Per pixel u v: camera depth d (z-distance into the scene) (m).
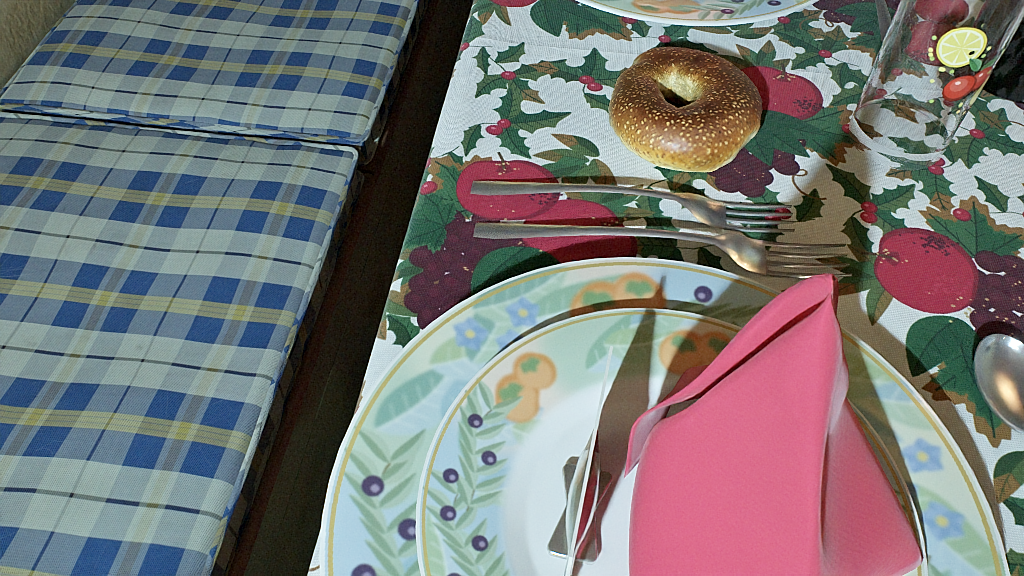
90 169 0.840
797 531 0.257
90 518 0.599
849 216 0.460
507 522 0.324
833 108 0.522
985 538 0.320
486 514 0.323
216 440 0.647
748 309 0.392
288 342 0.718
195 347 0.705
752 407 0.251
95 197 0.815
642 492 0.293
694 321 0.380
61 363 0.697
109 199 0.815
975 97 0.450
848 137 0.504
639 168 0.481
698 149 0.462
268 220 0.800
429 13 1.129
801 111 0.519
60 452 0.635
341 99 0.924
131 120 0.906
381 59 0.976
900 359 0.399
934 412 0.355
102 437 0.644
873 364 0.371
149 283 0.750
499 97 0.520
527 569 0.314
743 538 0.273
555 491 0.337
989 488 0.356
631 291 0.398
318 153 0.872
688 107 0.474
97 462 0.629
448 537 0.313
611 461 0.346
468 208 0.456
